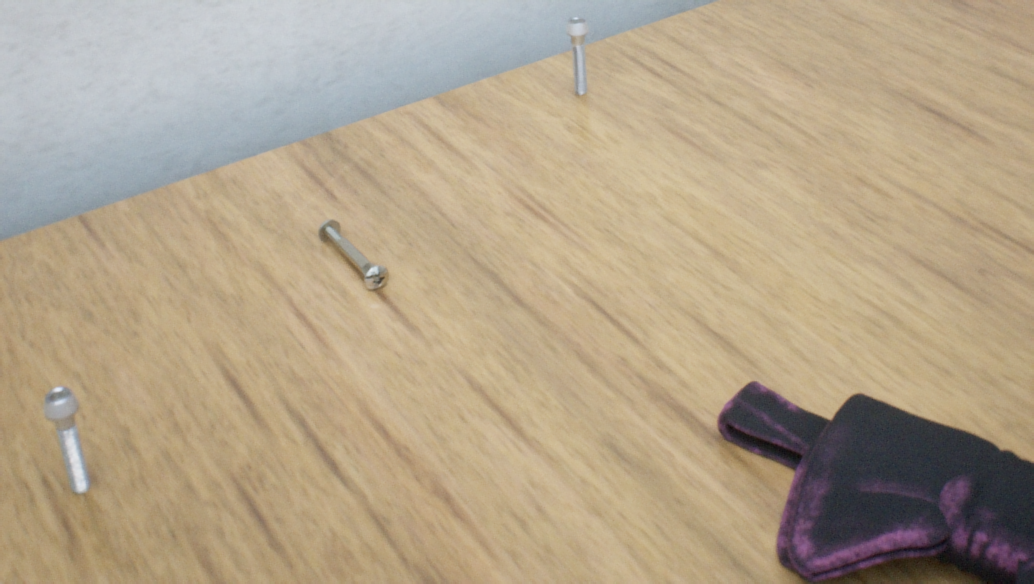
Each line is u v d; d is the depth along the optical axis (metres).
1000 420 0.466
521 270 0.555
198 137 0.667
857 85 0.669
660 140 0.635
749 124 0.643
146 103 0.648
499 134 0.648
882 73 0.678
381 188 0.614
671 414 0.478
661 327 0.519
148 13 0.635
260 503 0.453
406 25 0.706
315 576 0.425
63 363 0.521
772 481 0.448
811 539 0.412
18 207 0.632
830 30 0.720
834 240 0.560
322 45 0.685
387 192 0.611
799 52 0.701
